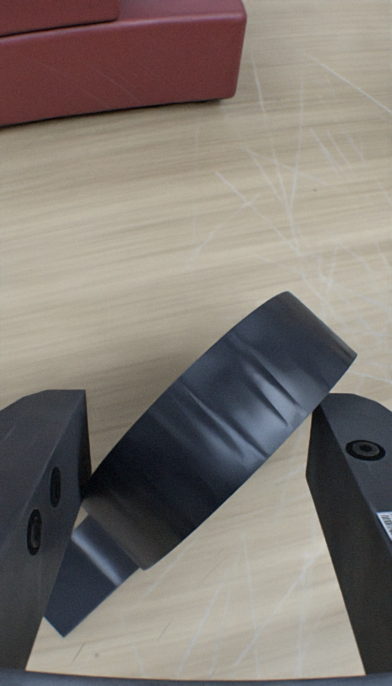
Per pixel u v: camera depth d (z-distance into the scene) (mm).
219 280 207
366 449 102
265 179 223
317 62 248
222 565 176
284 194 221
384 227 219
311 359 116
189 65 203
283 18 257
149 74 205
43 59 186
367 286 210
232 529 179
